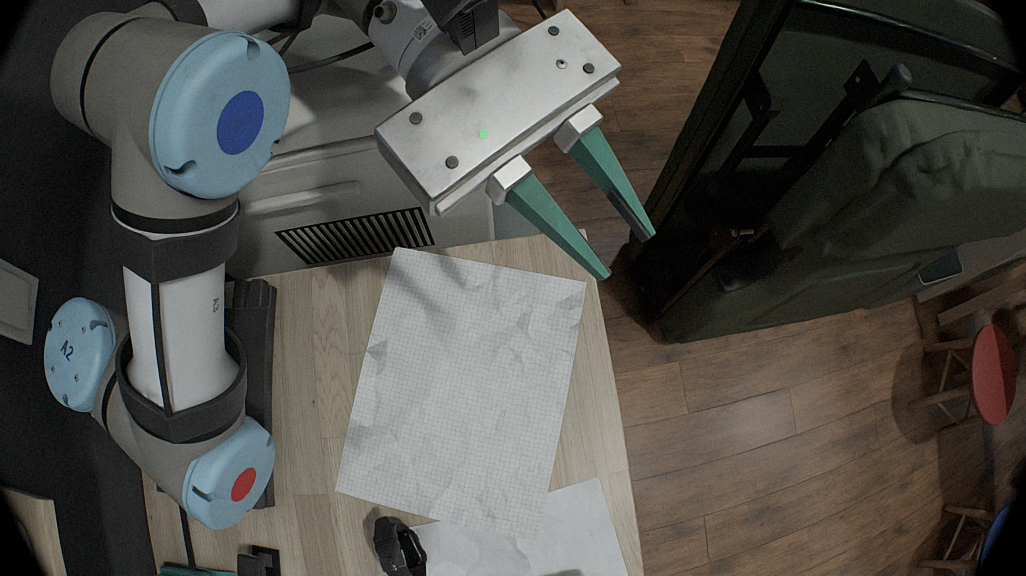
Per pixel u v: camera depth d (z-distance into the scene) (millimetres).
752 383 1257
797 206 558
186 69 149
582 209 1428
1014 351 1232
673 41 1657
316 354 515
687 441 1212
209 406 238
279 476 470
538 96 242
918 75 600
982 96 623
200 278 217
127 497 419
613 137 1509
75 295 402
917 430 1175
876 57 573
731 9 1739
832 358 1271
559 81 245
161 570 395
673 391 1257
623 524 455
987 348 929
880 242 478
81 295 413
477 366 510
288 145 424
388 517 459
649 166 1475
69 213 398
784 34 550
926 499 1090
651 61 1619
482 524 457
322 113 404
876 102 402
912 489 1110
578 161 267
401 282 540
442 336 521
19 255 308
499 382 504
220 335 253
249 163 201
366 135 439
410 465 477
